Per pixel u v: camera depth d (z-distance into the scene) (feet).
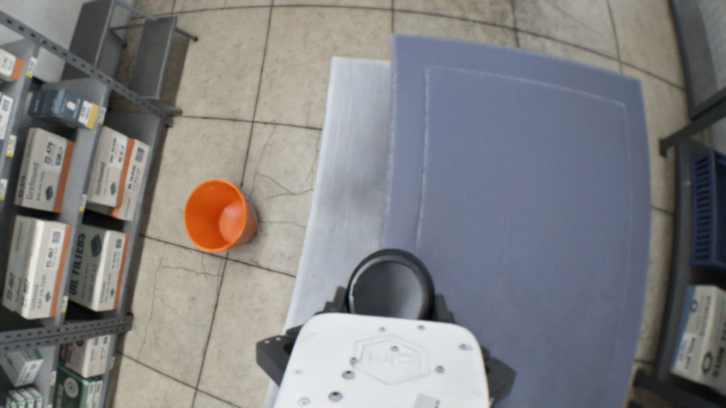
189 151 5.865
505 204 0.888
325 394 0.436
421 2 4.080
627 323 0.575
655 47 1.799
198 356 5.454
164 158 6.095
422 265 0.702
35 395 4.661
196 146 5.808
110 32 6.276
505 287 0.868
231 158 5.484
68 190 4.773
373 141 1.851
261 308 5.040
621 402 0.538
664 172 1.902
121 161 5.310
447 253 0.988
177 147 5.986
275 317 4.924
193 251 5.668
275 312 4.932
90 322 5.189
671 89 1.687
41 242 4.297
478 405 0.338
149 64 5.523
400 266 0.714
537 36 3.119
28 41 3.617
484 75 0.933
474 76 0.954
